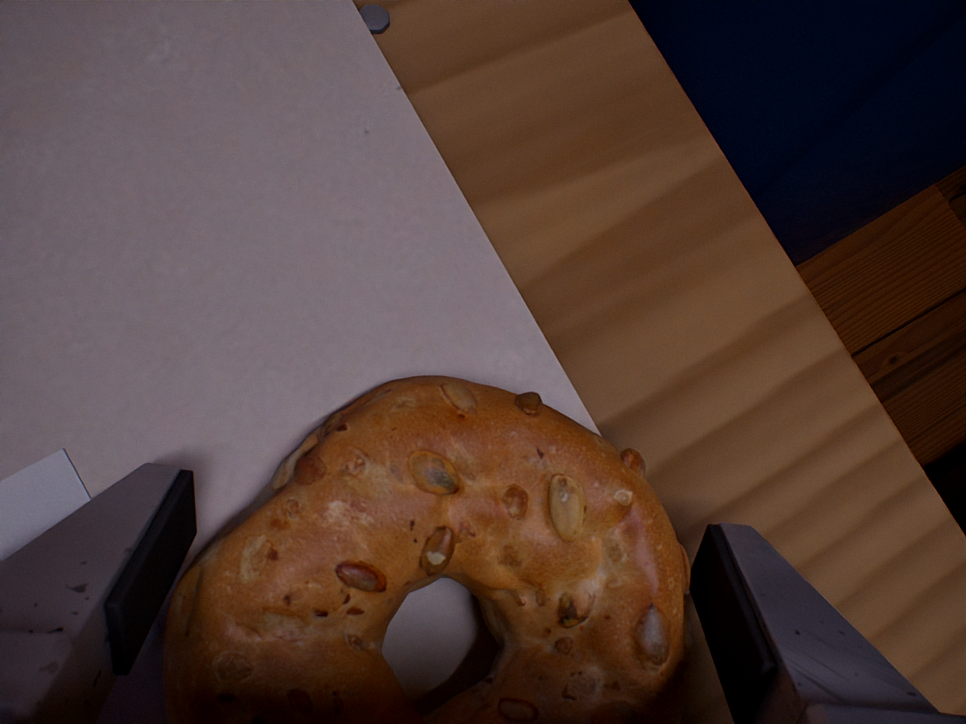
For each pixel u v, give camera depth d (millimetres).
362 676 116
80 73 152
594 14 177
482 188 162
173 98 154
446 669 138
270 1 162
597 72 173
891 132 567
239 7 161
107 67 153
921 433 1001
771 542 155
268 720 107
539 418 124
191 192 150
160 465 123
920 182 689
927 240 1072
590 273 162
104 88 152
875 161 611
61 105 150
